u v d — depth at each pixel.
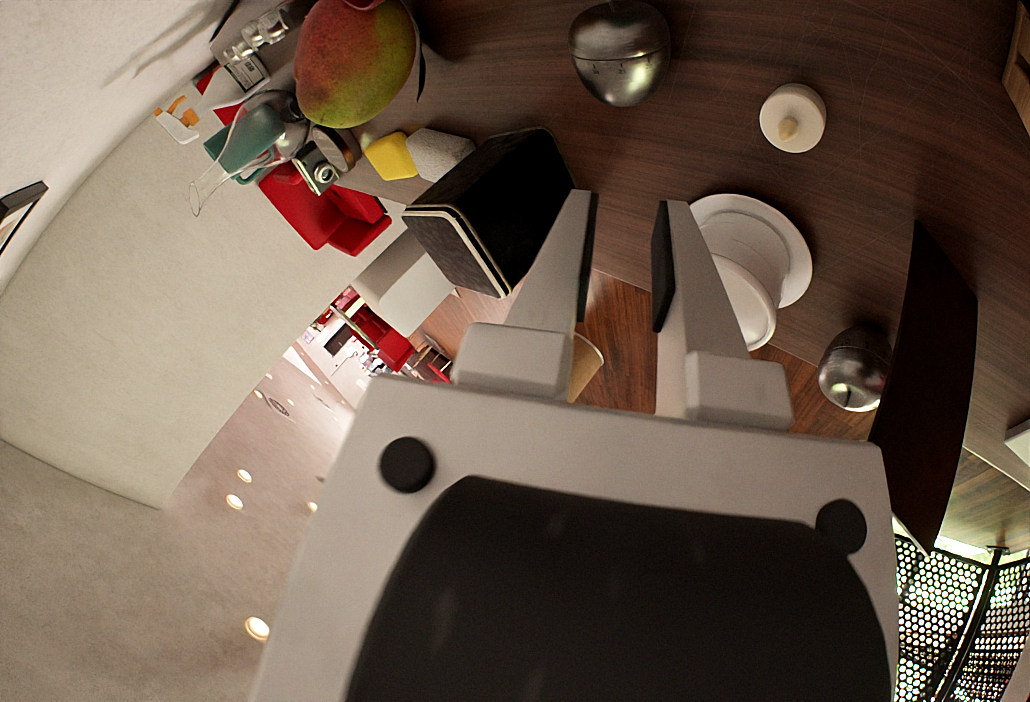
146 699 0.714
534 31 0.241
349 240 1.675
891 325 0.215
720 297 0.067
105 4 0.137
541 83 0.281
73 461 1.290
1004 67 0.059
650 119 0.246
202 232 1.477
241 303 1.765
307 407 7.270
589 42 0.171
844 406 0.226
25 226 0.523
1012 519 0.844
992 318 0.141
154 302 1.425
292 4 0.315
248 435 3.833
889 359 0.205
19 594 0.609
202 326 1.651
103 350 1.299
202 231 1.475
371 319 3.942
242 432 3.760
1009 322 0.130
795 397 1.652
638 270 0.398
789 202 0.218
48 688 0.420
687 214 0.084
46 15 0.083
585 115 0.282
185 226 1.407
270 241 1.747
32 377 1.043
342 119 0.286
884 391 0.124
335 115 0.279
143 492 1.653
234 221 1.570
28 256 0.899
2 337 0.884
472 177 0.314
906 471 0.114
